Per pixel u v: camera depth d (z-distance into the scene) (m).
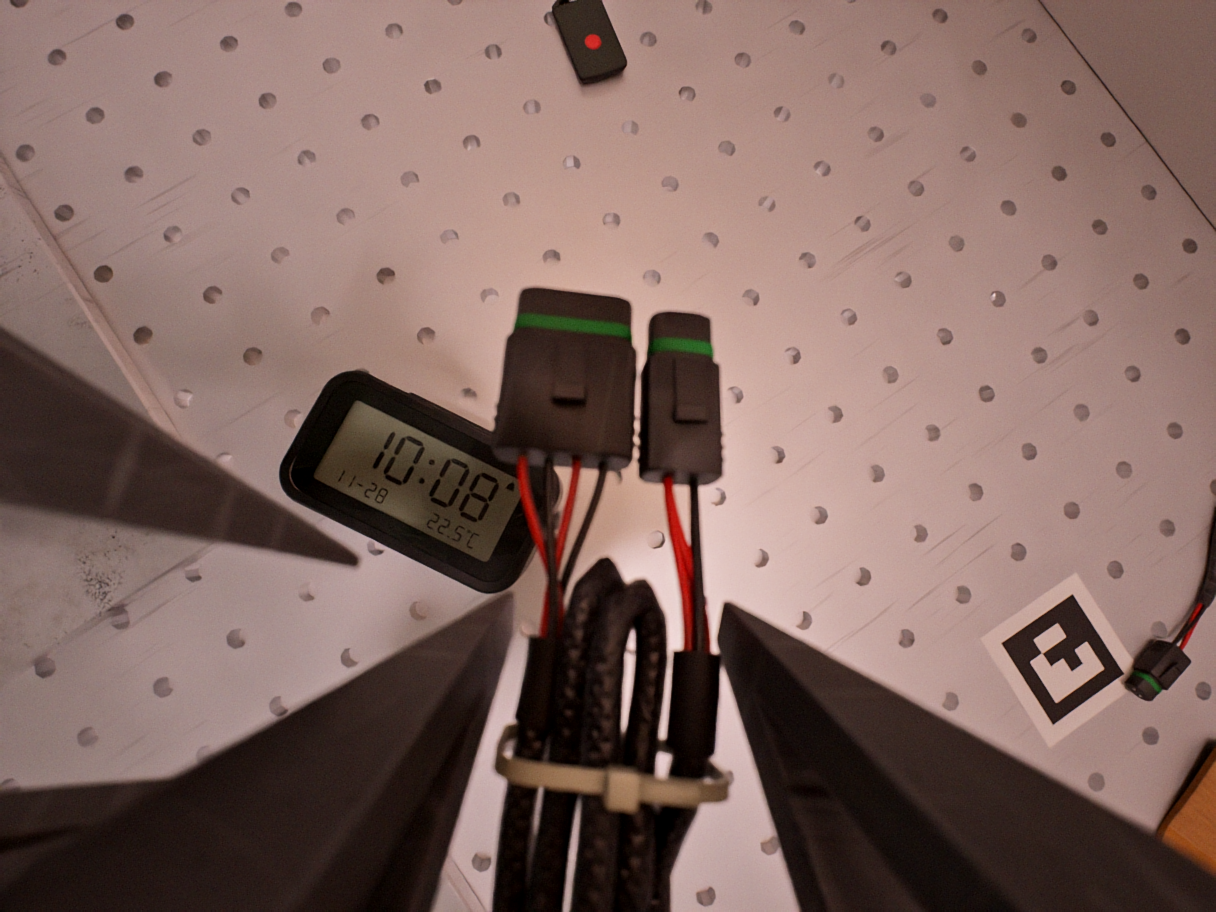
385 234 0.348
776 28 0.379
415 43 0.362
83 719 0.310
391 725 0.053
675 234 0.360
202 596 0.321
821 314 0.360
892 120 0.377
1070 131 0.385
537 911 0.082
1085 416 0.367
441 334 0.344
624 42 0.371
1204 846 0.336
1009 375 0.364
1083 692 0.346
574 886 0.075
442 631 0.076
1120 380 0.368
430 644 0.072
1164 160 0.385
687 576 0.099
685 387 0.110
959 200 0.374
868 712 0.061
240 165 0.347
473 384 0.342
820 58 0.379
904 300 0.365
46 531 0.306
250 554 0.324
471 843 0.316
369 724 0.053
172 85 0.350
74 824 0.055
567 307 0.116
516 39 0.367
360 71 0.358
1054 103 0.386
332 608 0.324
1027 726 0.342
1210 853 0.336
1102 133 0.386
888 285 0.365
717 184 0.365
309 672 0.320
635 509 0.341
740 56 0.379
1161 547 0.358
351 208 0.349
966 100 0.382
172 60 0.351
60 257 0.328
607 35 0.361
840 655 0.339
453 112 0.359
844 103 0.377
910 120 0.378
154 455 0.050
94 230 0.338
